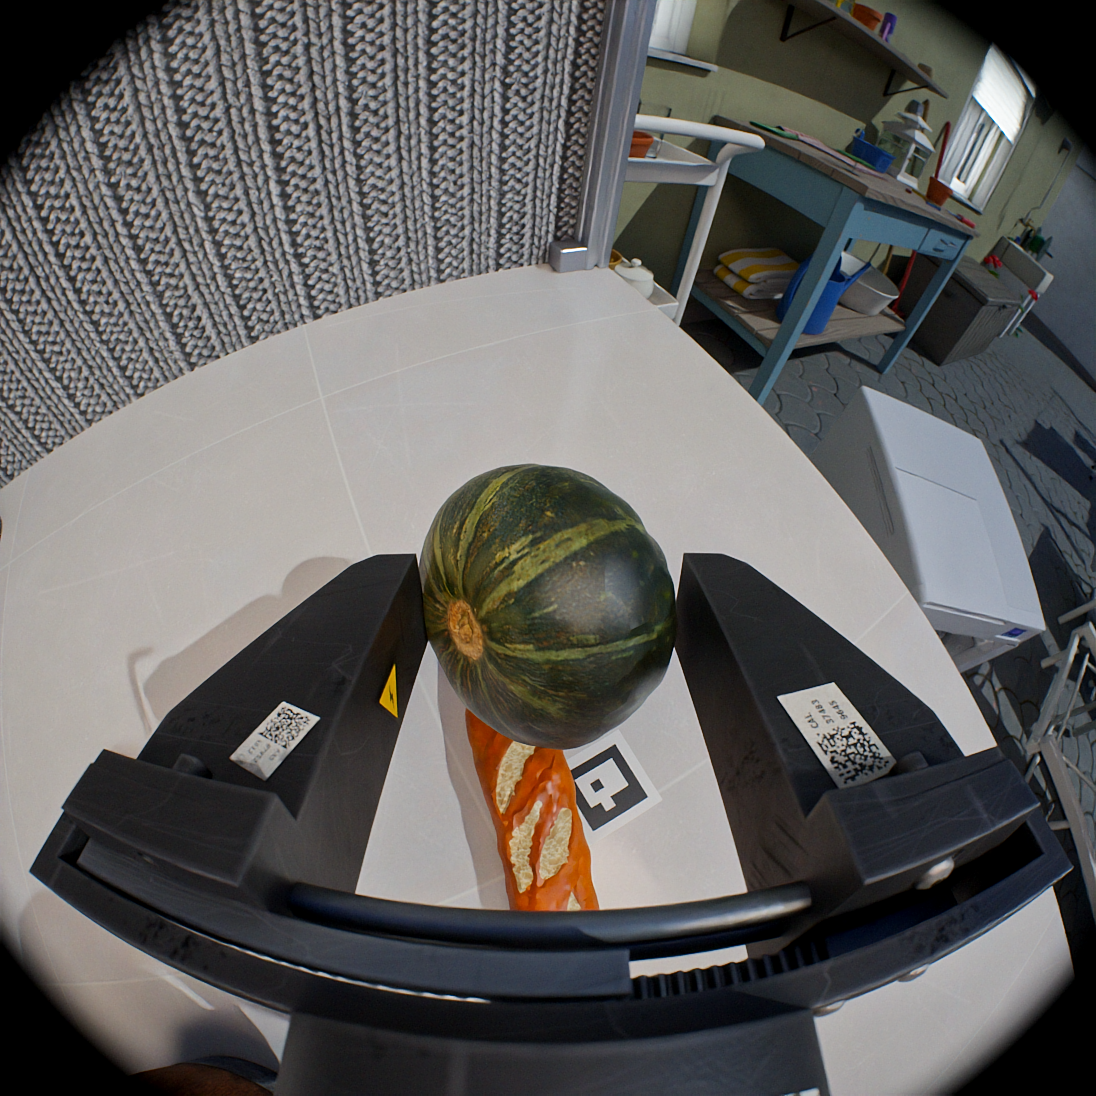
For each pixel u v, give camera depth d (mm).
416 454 290
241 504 261
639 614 89
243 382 317
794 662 74
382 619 86
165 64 111
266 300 317
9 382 195
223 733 58
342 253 321
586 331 371
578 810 198
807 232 1498
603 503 96
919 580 646
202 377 320
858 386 1672
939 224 940
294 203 261
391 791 194
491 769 181
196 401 305
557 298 396
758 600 91
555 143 314
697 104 876
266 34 134
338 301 358
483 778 182
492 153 302
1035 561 1327
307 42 155
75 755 166
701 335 1675
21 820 132
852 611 262
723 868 186
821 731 59
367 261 340
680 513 285
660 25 710
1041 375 2493
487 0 175
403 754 203
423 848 183
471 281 402
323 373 325
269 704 64
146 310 252
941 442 841
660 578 96
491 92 251
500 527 94
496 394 323
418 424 303
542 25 207
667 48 772
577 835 173
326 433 294
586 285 413
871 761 53
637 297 411
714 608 89
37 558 221
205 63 128
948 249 1088
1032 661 1088
